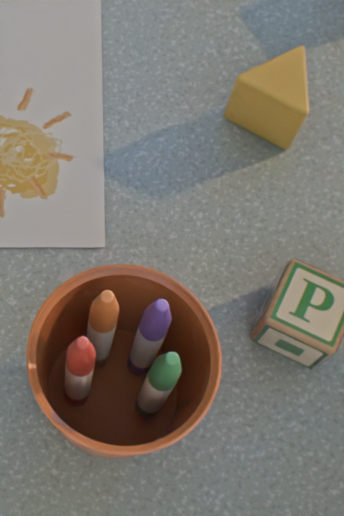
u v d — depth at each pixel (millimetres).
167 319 335
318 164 455
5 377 420
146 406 383
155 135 462
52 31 483
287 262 437
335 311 393
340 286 397
